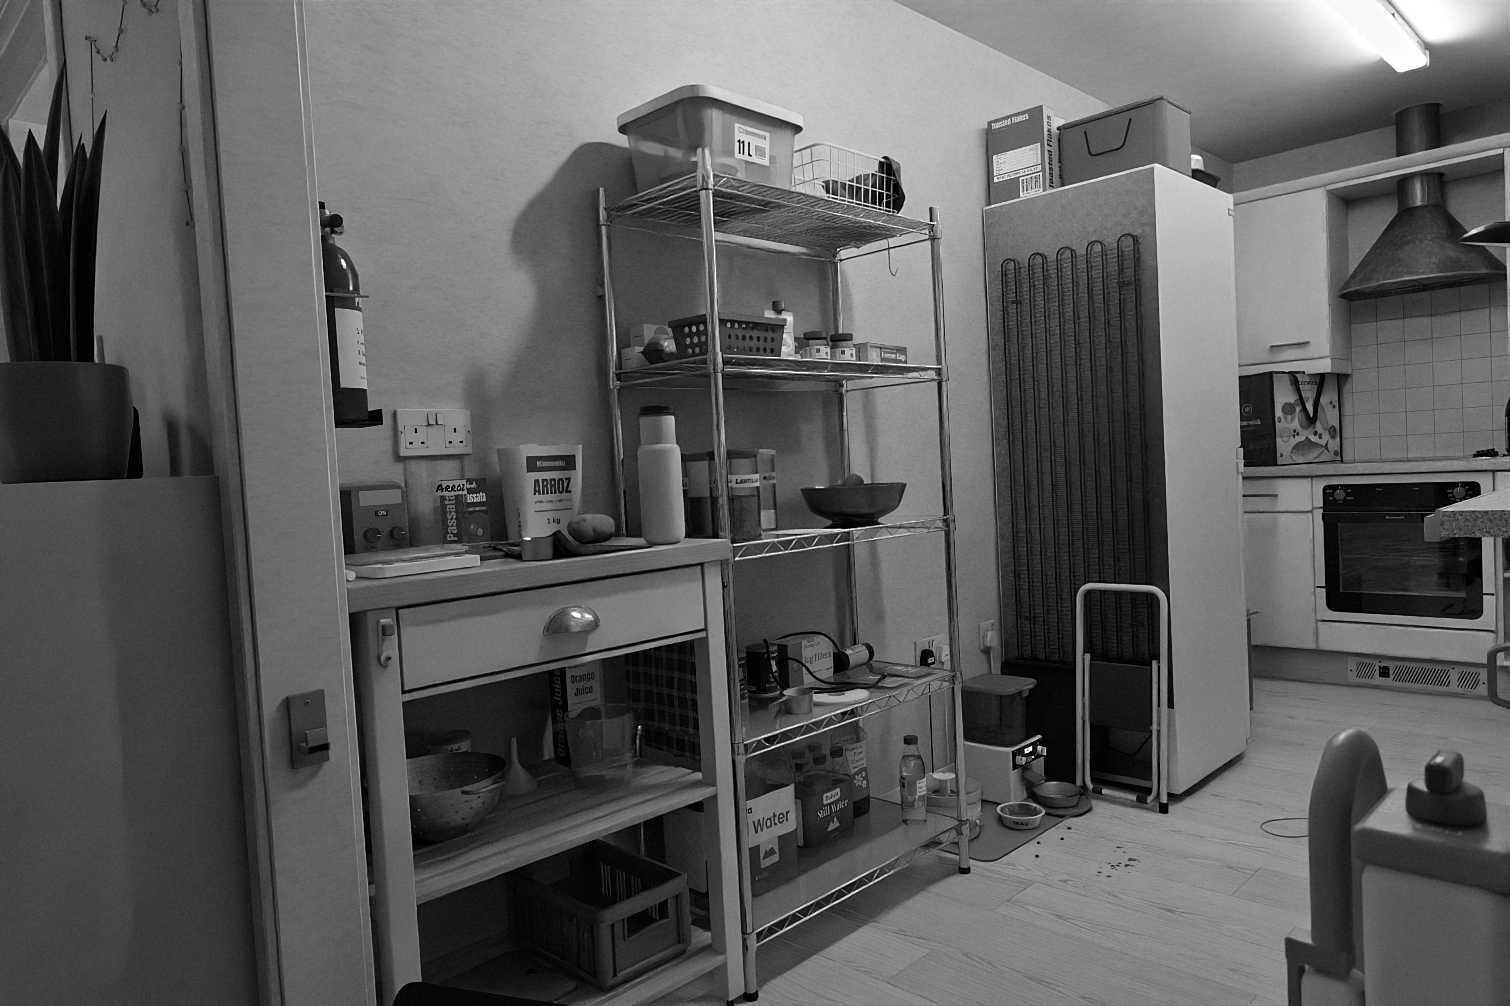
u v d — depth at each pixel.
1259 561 4.199
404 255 1.794
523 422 1.965
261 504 1.183
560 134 2.033
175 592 1.157
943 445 2.388
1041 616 3.062
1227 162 4.664
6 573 1.045
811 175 2.579
